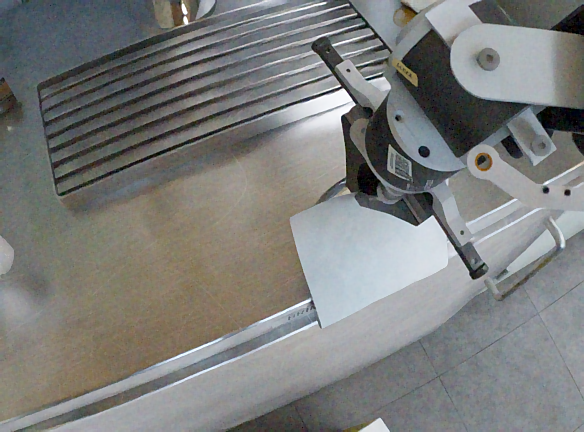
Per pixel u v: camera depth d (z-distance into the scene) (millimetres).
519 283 763
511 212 529
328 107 525
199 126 487
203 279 444
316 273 420
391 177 268
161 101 501
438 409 1281
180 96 507
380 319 653
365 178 361
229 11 565
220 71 550
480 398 1293
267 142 511
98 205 474
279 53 535
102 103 500
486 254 624
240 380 583
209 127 487
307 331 497
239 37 552
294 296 439
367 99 286
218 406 711
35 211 469
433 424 1261
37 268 441
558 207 166
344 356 832
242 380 589
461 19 163
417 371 1331
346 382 1316
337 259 422
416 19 182
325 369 878
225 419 922
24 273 438
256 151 506
